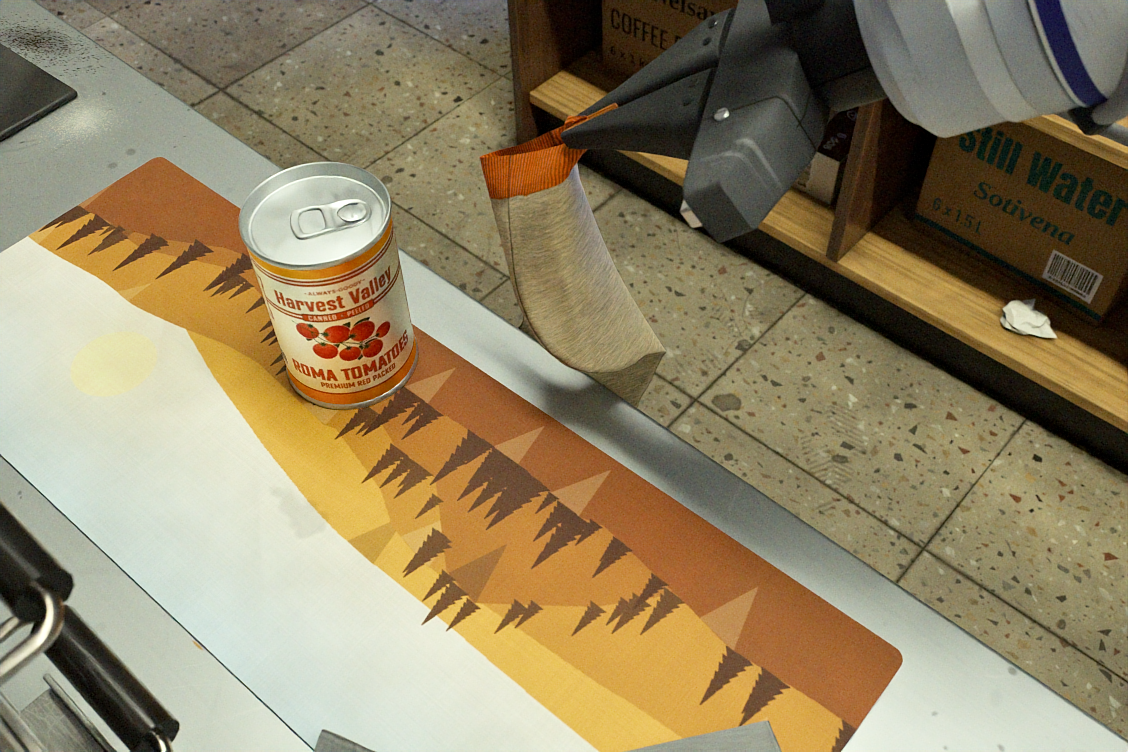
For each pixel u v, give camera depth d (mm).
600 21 2093
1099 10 337
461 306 652
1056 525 1590
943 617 523
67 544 556
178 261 676
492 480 573
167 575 541
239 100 2237
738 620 521
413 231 1991
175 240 688
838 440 1689
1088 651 1469
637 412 601
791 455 1674
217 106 2226
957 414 1716
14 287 665
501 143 2139
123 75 798
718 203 403
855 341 1812
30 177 730
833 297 1856
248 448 588
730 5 1805
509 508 562
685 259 1935
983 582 1535
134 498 570
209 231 692
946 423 1705
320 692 503
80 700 505
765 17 440
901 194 1821
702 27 473
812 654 510
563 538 550
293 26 2395
